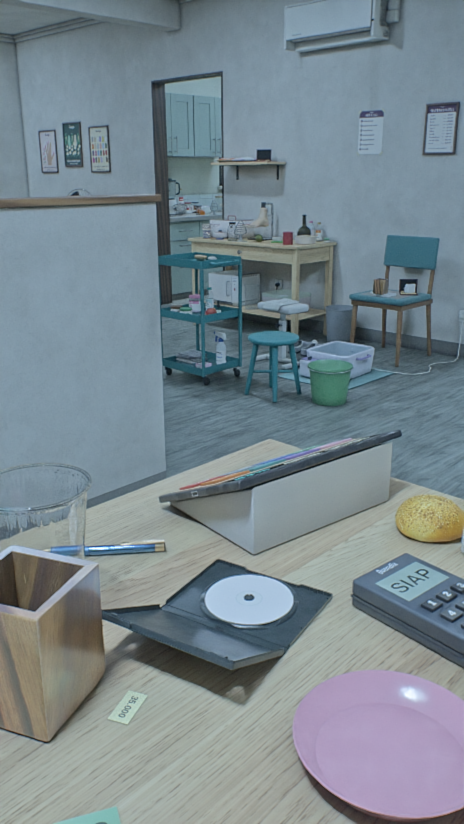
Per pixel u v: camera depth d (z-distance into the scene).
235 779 0.468
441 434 3.699
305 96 5.646
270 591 0.671
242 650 0.570
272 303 4.937
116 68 7.078
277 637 0.609
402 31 4.982
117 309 2.658
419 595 0.619
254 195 6.233
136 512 0.838
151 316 2.781
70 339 2.539
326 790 0.459
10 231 2.292
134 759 0.485
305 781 0.466
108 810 0.445
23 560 0.549
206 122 7.758
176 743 0.498
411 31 4.938
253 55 5.902
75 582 0.507
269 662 0.579
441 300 5.241
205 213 8.121
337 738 0.496
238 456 1.002
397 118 5.155
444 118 4.909
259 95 5.952
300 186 5.875
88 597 0.524
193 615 0.640
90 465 2.722
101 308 2.606
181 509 0.835
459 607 0.598
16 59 8.188
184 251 7.594
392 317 5.558
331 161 5.617
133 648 0.598
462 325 5.138
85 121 7.598
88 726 0.514
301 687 0.551
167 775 0.471
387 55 5.098
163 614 0.632
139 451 2.885
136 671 0.570
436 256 5.034
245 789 0.460
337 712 0.520
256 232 6.313
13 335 2.376
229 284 6.115
